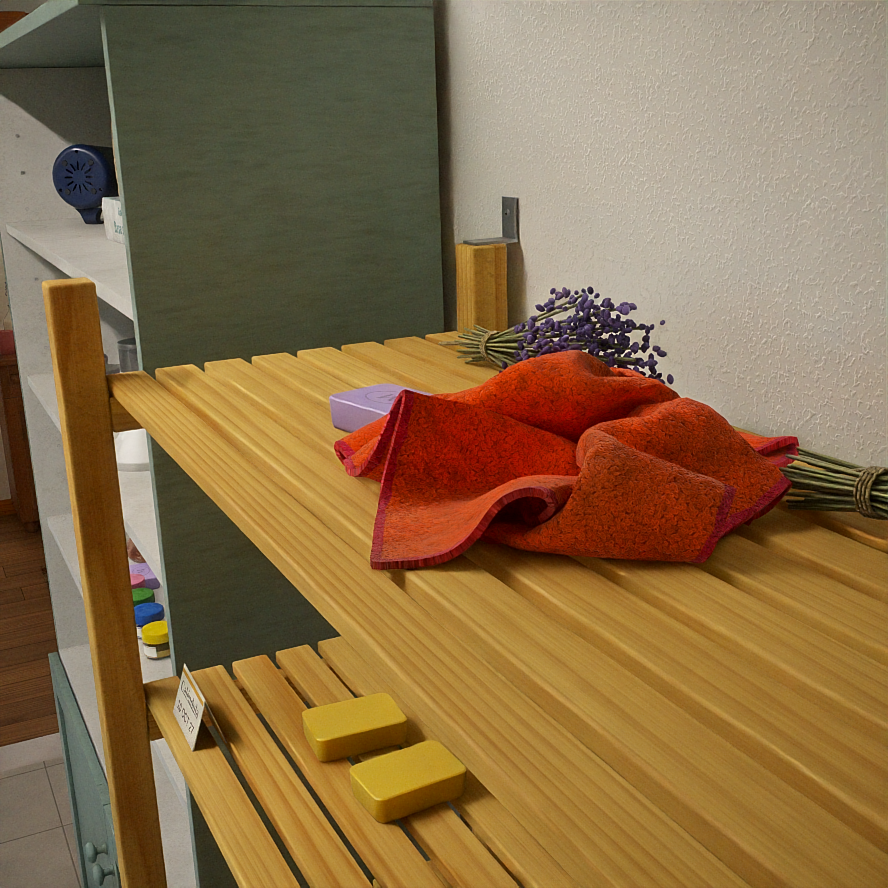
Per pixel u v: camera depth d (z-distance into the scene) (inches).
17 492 205.52
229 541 44.49
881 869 12.06
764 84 28.89
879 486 20.47
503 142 41.07
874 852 12.34
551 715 16.09
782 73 28.27
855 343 27.49
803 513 22.67
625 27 33.65
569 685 16.10
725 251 31.20
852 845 12.47
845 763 14.00
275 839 48.74
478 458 23.59
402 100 43.25
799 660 16.59
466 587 19.51
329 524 23.65
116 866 69.24
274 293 42.86
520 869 29.53
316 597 19.74
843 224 27.25
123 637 37.87
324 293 43.74
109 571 37.11
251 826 31.63
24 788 129.70
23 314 83.24
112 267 54.47
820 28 26.95
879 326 26.74
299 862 30.26
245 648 45.92
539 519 20.64
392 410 23.17
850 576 19.52
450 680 16.36
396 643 17.55
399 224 44.42
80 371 35.16
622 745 14.58
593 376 23.47
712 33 30.32
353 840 31.15
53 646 164.54
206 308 41.86
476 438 23.49
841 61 26.54
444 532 21.35
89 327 34.96
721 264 31.43
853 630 17.46
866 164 26.34
